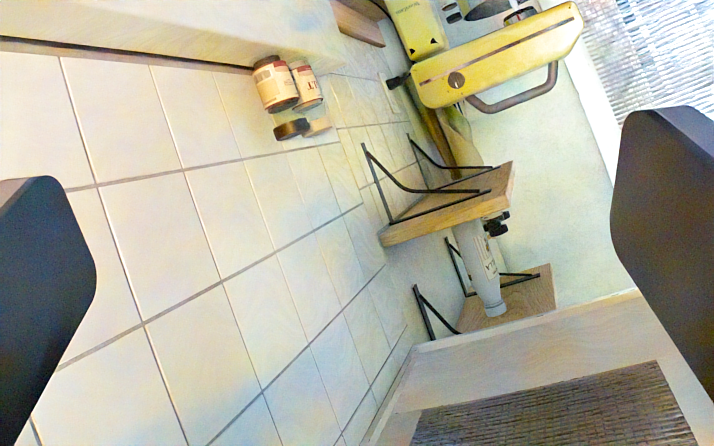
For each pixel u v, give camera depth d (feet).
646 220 0.185
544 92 3.004
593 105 6.434
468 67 3.053
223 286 1.569
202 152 1.727
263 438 1.442
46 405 0.937
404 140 4.252
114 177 1.337
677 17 6.310
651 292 0.184
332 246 2.326
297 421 1.613
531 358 2.133
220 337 1.459
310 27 2.452
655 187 0.177
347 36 3.895
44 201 0.220
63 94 1.283
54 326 0.215
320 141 2.658
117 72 1.496
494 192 2.821
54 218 0.226
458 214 2.727
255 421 1.443
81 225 1.186
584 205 6.591
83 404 1.007
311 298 1.992
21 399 0.186
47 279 0.215
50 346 0.210
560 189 6.721
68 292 0.229
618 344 1.914
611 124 6.347
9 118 1.114
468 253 2.881
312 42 2.409
